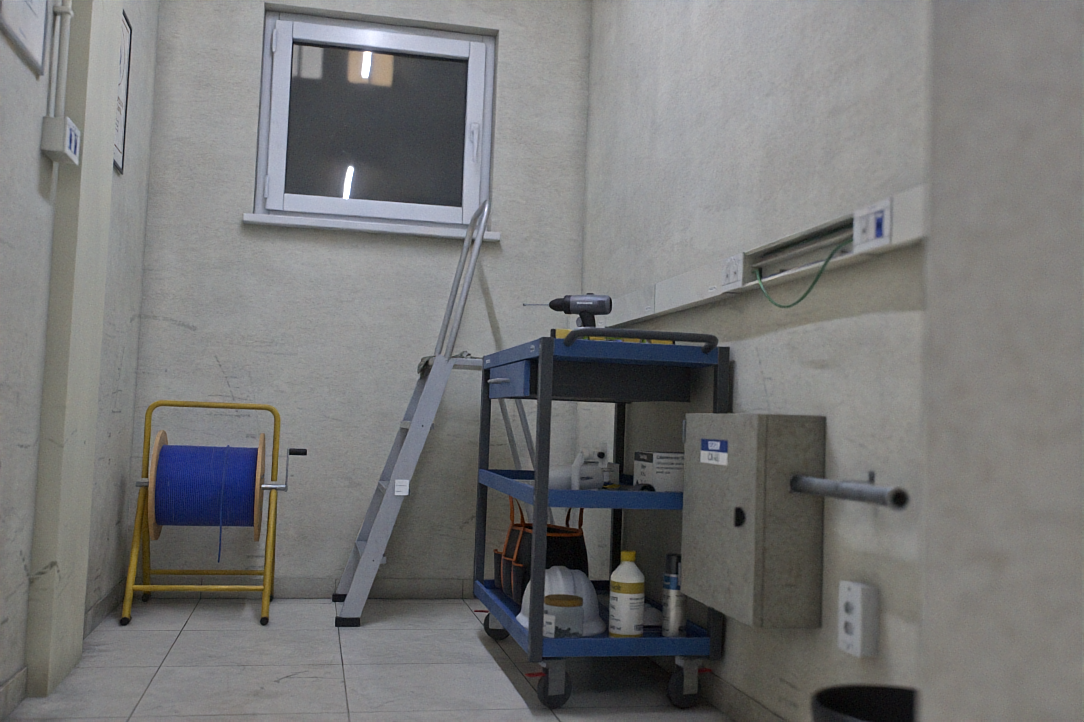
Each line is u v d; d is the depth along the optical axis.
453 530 3.837
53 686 2.407
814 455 2.026
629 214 3.407
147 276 3.658
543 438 2.384
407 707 2.378
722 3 2.688
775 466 2.008
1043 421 0.773
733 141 2.569
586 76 4.034
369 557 3.283
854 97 1.989
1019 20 0.823
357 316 3.803
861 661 1.862
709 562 2.208
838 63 2.058
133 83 3.289
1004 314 0.823
